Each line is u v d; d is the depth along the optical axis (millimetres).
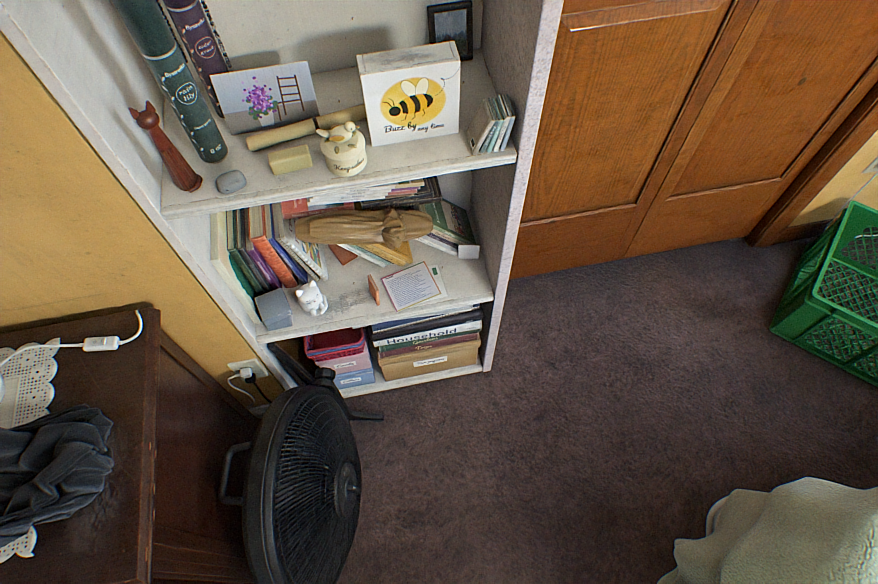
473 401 1746
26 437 873
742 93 1329
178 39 897
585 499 1608
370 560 1543
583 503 1603
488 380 1777
